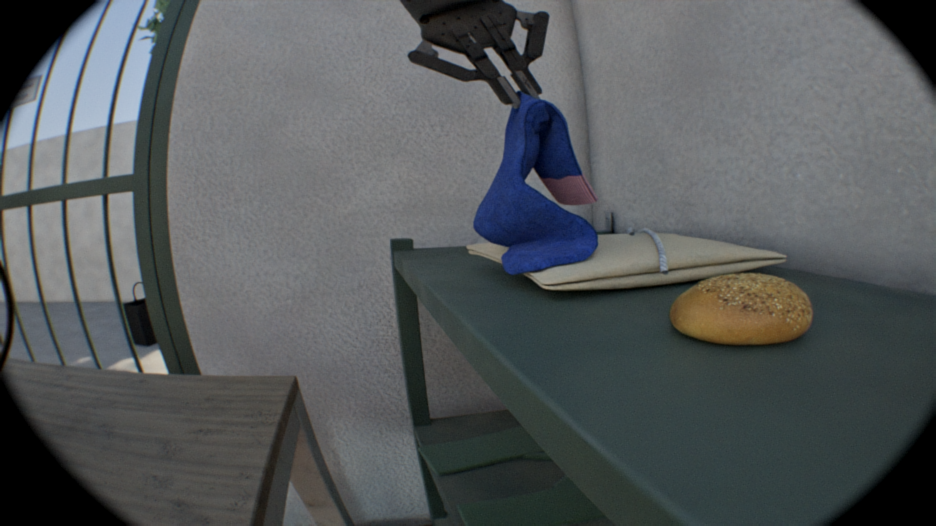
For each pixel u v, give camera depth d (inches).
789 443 3.38
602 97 27.05
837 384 4.52
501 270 16.73
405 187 27.17
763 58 13.77
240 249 25.05
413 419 26.40
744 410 4.42
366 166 26.32
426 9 11.20
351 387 28.29
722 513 2.46
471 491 18.68
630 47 22.66
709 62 17.02
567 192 14.48
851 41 9.10
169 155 22.68
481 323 9.39
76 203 115.57
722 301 6.91
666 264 11.55
